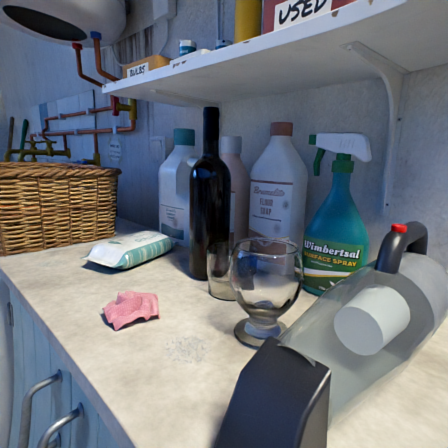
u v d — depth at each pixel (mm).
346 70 489
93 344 383
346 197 493
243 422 227
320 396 215
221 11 760
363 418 289
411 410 303
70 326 421
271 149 571
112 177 857
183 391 311
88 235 889
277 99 681
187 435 264
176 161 772
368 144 475
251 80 565
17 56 1979
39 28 1099
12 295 656
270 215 578
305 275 541
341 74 512
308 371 228
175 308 475
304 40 368
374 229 567
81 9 839
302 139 649
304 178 560
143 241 664
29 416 440
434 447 275
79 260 674
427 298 343
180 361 355
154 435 264
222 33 767
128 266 607
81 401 401
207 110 533
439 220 496
